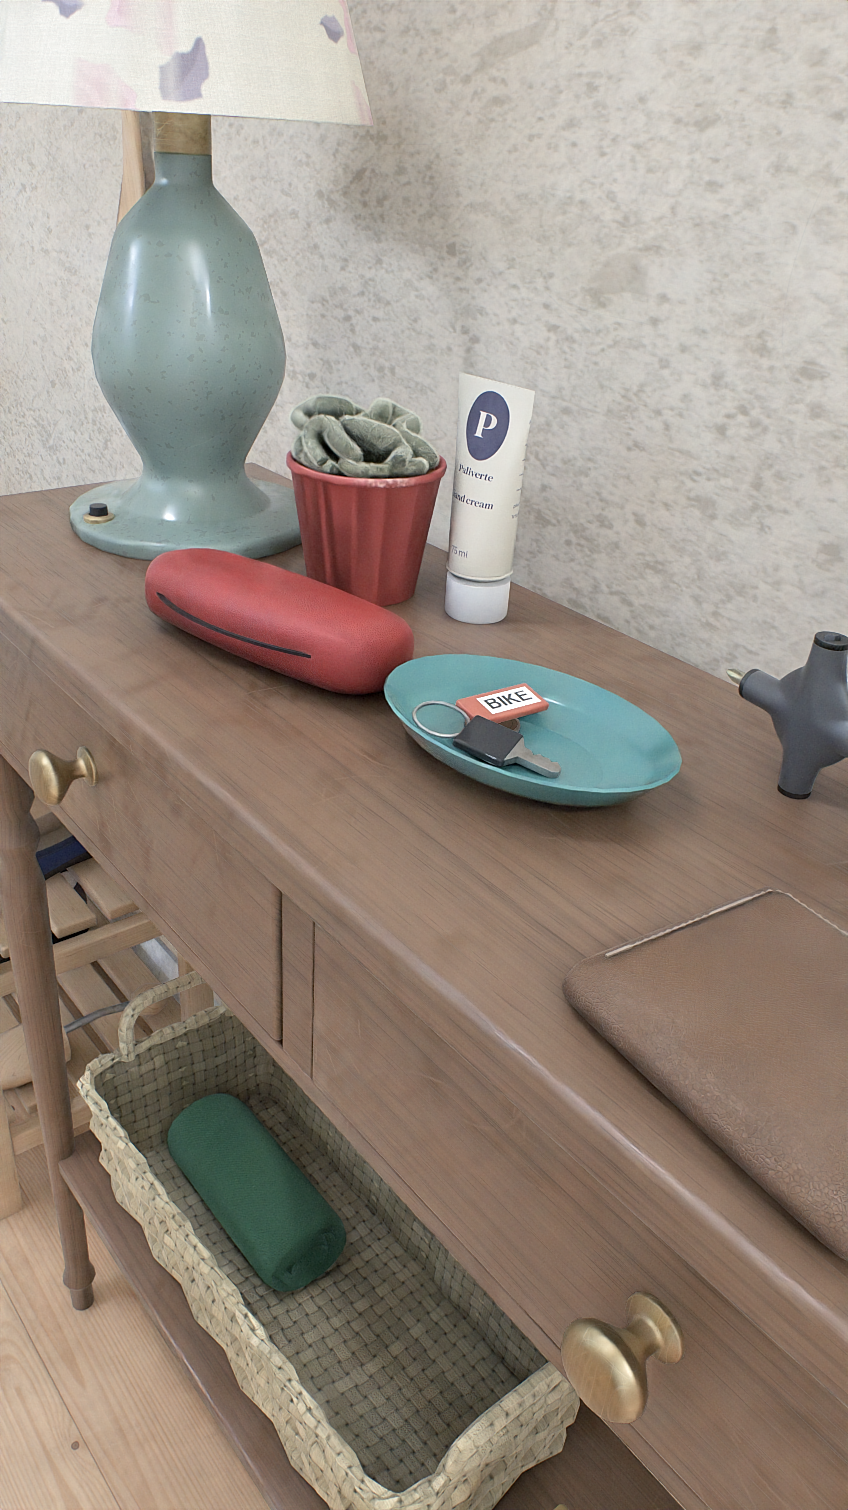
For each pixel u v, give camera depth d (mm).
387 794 450
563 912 389
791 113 485
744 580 570
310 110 558
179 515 683
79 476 1205
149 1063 963
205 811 457
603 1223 347
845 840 442
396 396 749
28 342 1219
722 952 346
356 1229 939
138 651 554
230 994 542
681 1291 326
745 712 537
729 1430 325
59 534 697
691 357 559
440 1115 409
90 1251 1160
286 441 869
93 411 1133
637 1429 363
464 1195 411
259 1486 772
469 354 683
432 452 597
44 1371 1045
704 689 557
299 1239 856
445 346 698
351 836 422
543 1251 379
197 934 549
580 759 476
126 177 926
